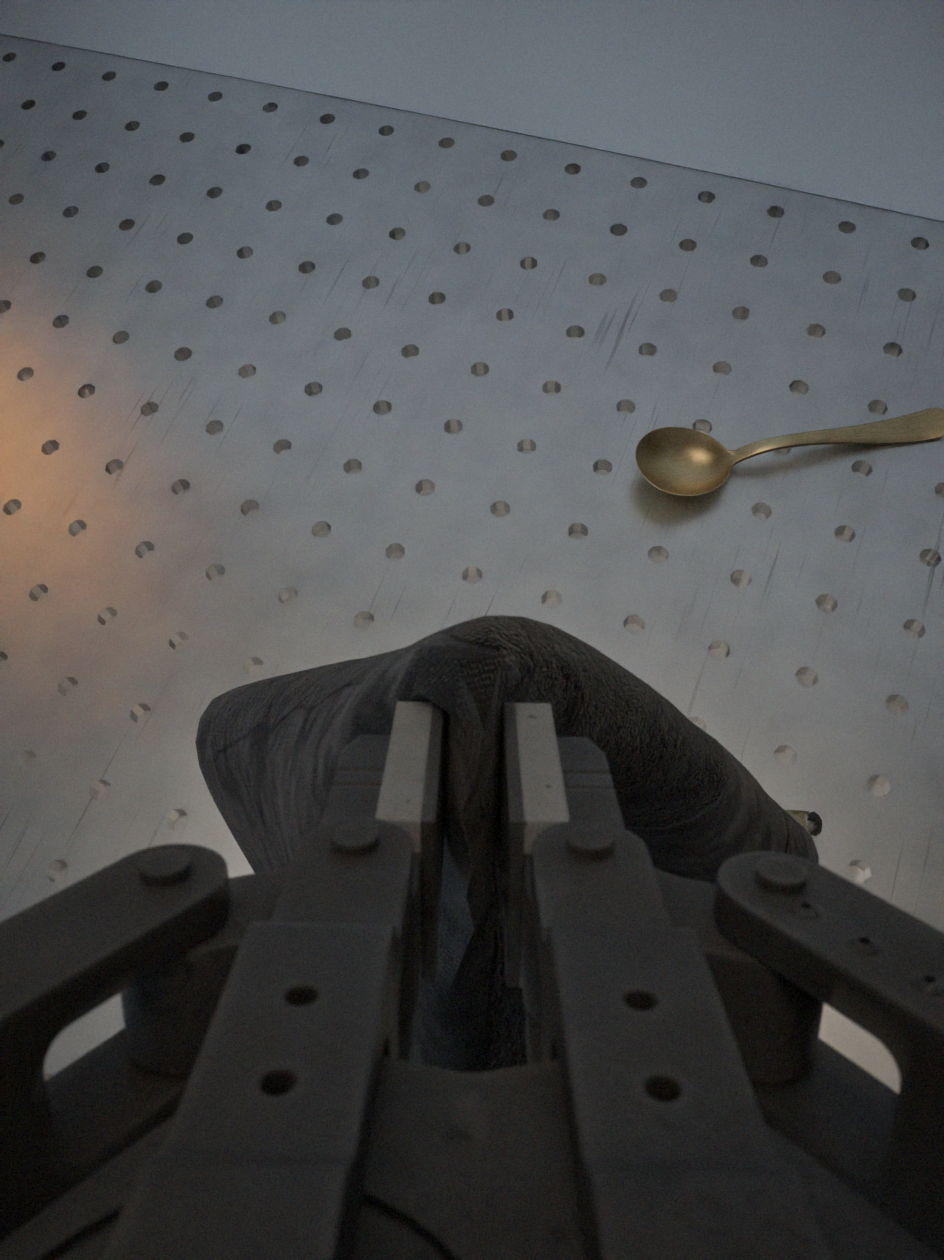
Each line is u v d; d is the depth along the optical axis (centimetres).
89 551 67.1
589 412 68.8
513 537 65.2
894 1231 6.6
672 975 8.0
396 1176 7.0
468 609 63.2
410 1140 7.3
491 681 13.8
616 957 8.3
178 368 73.0
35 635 64.7
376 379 71.3
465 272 74.8
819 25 64.6
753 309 71.4
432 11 73.8
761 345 70.1
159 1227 5.6
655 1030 7.5
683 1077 7.0
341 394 70.9
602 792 13.0
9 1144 8.6
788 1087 10.2
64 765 60.9
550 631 17.6
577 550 64.4
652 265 73.8
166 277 76.8
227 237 78.1
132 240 78.8
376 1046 7.5
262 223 78.5
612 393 69.3
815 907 9.7
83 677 63.2
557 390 70.8
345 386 71.2
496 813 14.8
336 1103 6.8
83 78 87.5
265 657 62.9
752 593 62.3
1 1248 6.5
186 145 82.9
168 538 67.0
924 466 65.1
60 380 73.4
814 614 61.4
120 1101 10.0
